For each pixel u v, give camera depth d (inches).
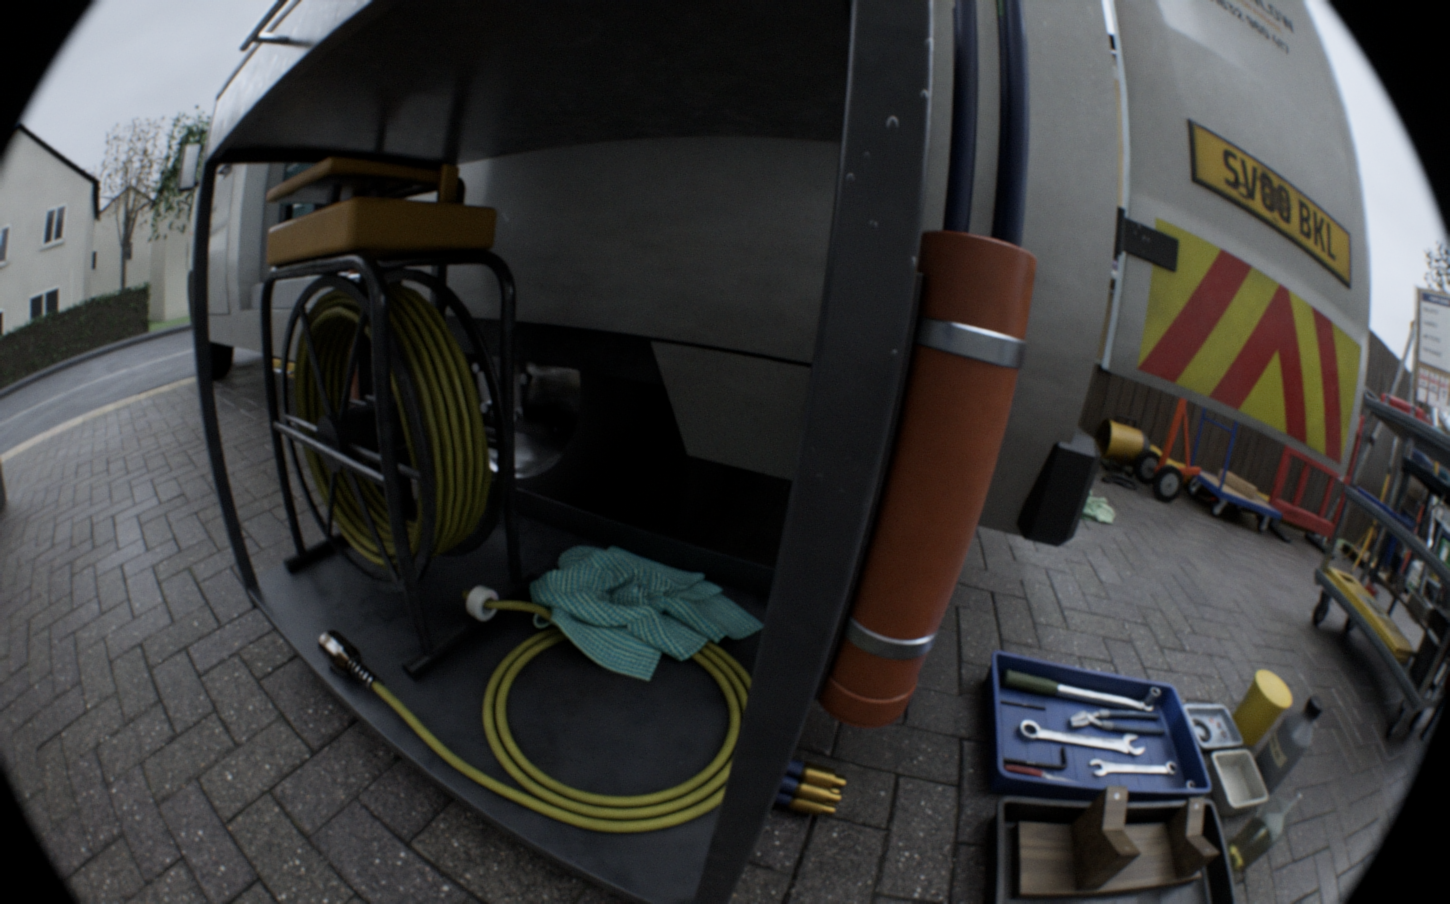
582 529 32.07
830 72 11.83
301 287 46.98
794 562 5.93
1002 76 12.46
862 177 4.36
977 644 33.95
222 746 14.56
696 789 15.96
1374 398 20.29
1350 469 45.72
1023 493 24.35
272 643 23.19
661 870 12.54
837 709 20.00
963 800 20.62
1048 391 21.70
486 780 14.21
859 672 19.08
